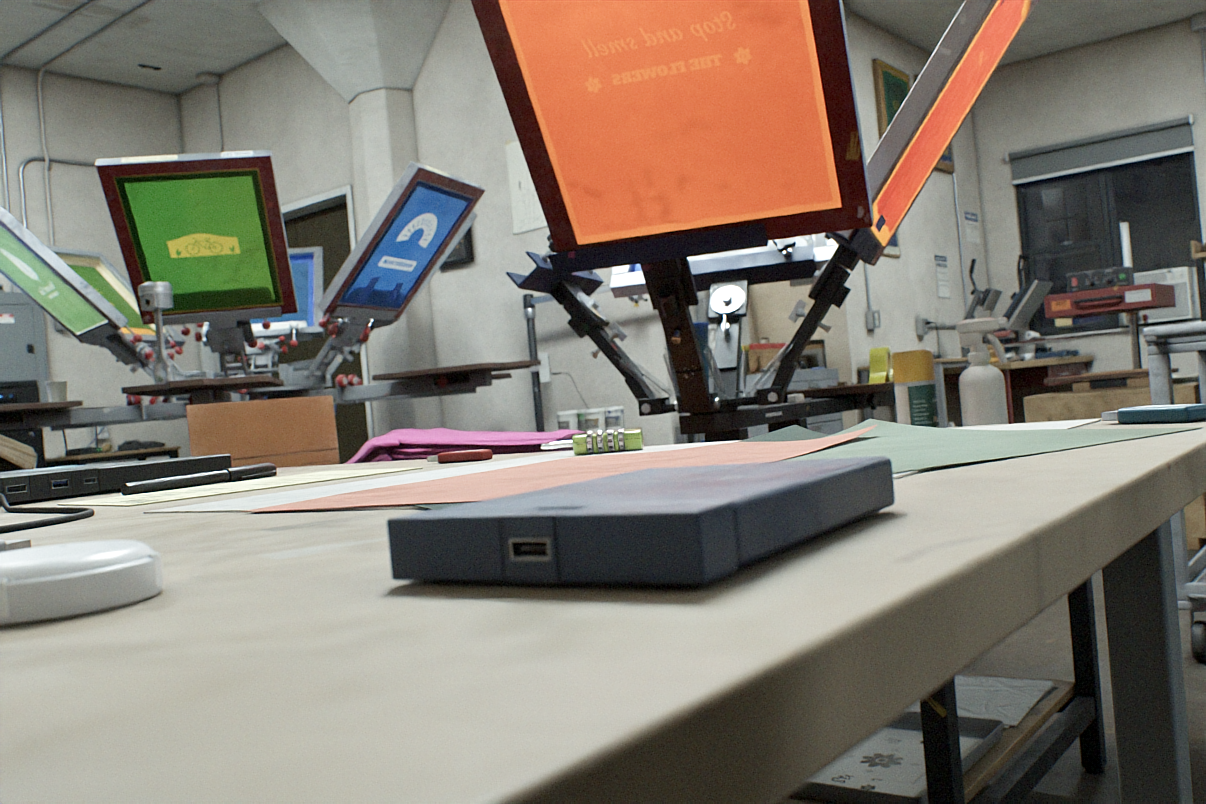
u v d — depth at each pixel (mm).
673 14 1490
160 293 3110
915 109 1694
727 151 1602
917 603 179
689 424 1970
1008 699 1951
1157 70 7213
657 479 279
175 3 5362
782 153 1586
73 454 5743
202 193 3290
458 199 3936
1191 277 7212
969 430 593
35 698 158
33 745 132
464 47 5225
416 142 5469
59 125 6167
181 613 225
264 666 166
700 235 1695
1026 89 7751
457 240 4489
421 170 3605
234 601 236
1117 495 292
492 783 104
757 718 136
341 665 162
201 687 156
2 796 113
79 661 183
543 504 236
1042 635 3062
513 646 165
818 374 4714
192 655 180
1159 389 2644
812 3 1441
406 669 156
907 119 1699
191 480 844
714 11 1475
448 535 227
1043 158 7692
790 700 143
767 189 1628
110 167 3174
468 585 229
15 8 5215
